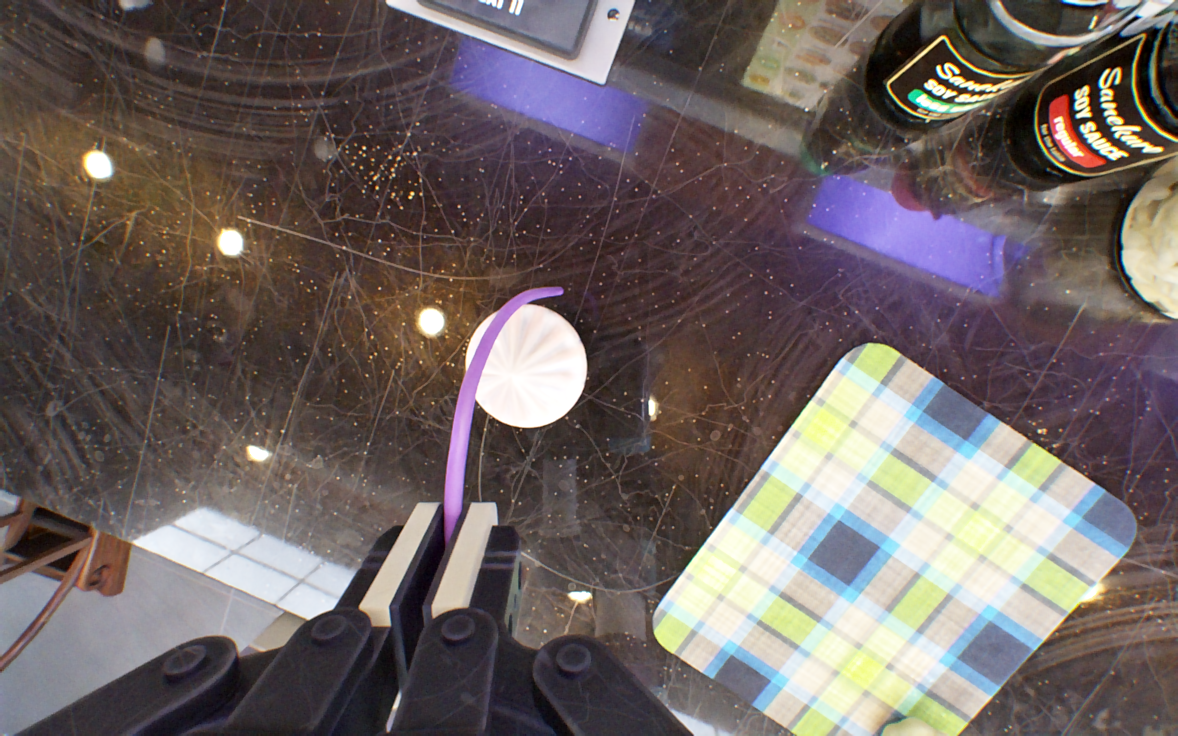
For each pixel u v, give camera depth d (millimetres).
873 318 300
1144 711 315
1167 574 304
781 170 294
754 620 328
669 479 324
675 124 296
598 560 335
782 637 328
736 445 317
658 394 317
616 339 315
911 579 316
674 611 333
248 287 333
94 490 364
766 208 297
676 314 310
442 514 117
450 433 333
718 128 294
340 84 310
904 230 292
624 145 300
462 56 301
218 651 78
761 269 302
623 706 69
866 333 301
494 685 77
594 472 328
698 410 316
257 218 326
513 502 335
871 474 309
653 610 336
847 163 290
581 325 316
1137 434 295
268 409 343
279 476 349
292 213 323
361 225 320
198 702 72
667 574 332
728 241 302
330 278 327
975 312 294
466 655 77
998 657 317
